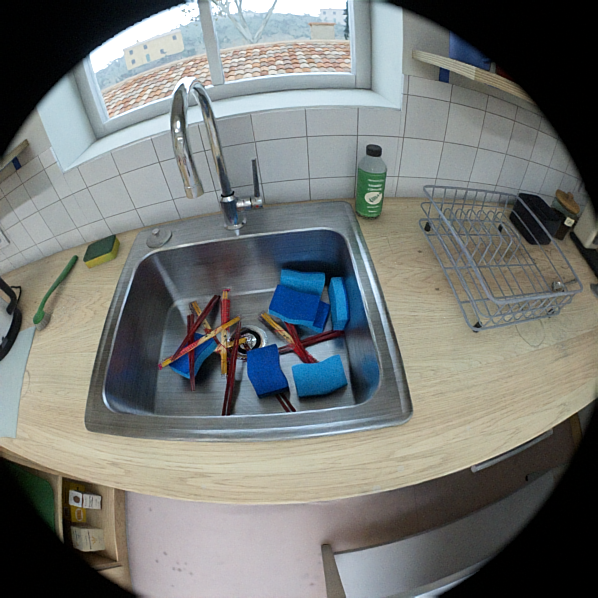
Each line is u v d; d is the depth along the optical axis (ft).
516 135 1.467
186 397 1.912
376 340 1.424
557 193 1.566
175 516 3.252
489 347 1.323
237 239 1.982
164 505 3.351
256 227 2.008
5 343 1.460
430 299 1.544
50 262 2.179
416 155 1.803
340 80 1.826
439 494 3.125
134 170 1.756
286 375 1.960
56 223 1.966
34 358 1.529
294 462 1.128
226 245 2.015
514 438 1.008
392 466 1.066
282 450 1.164
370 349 1.480
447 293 1.557
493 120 1.418
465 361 1.301
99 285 1.866
